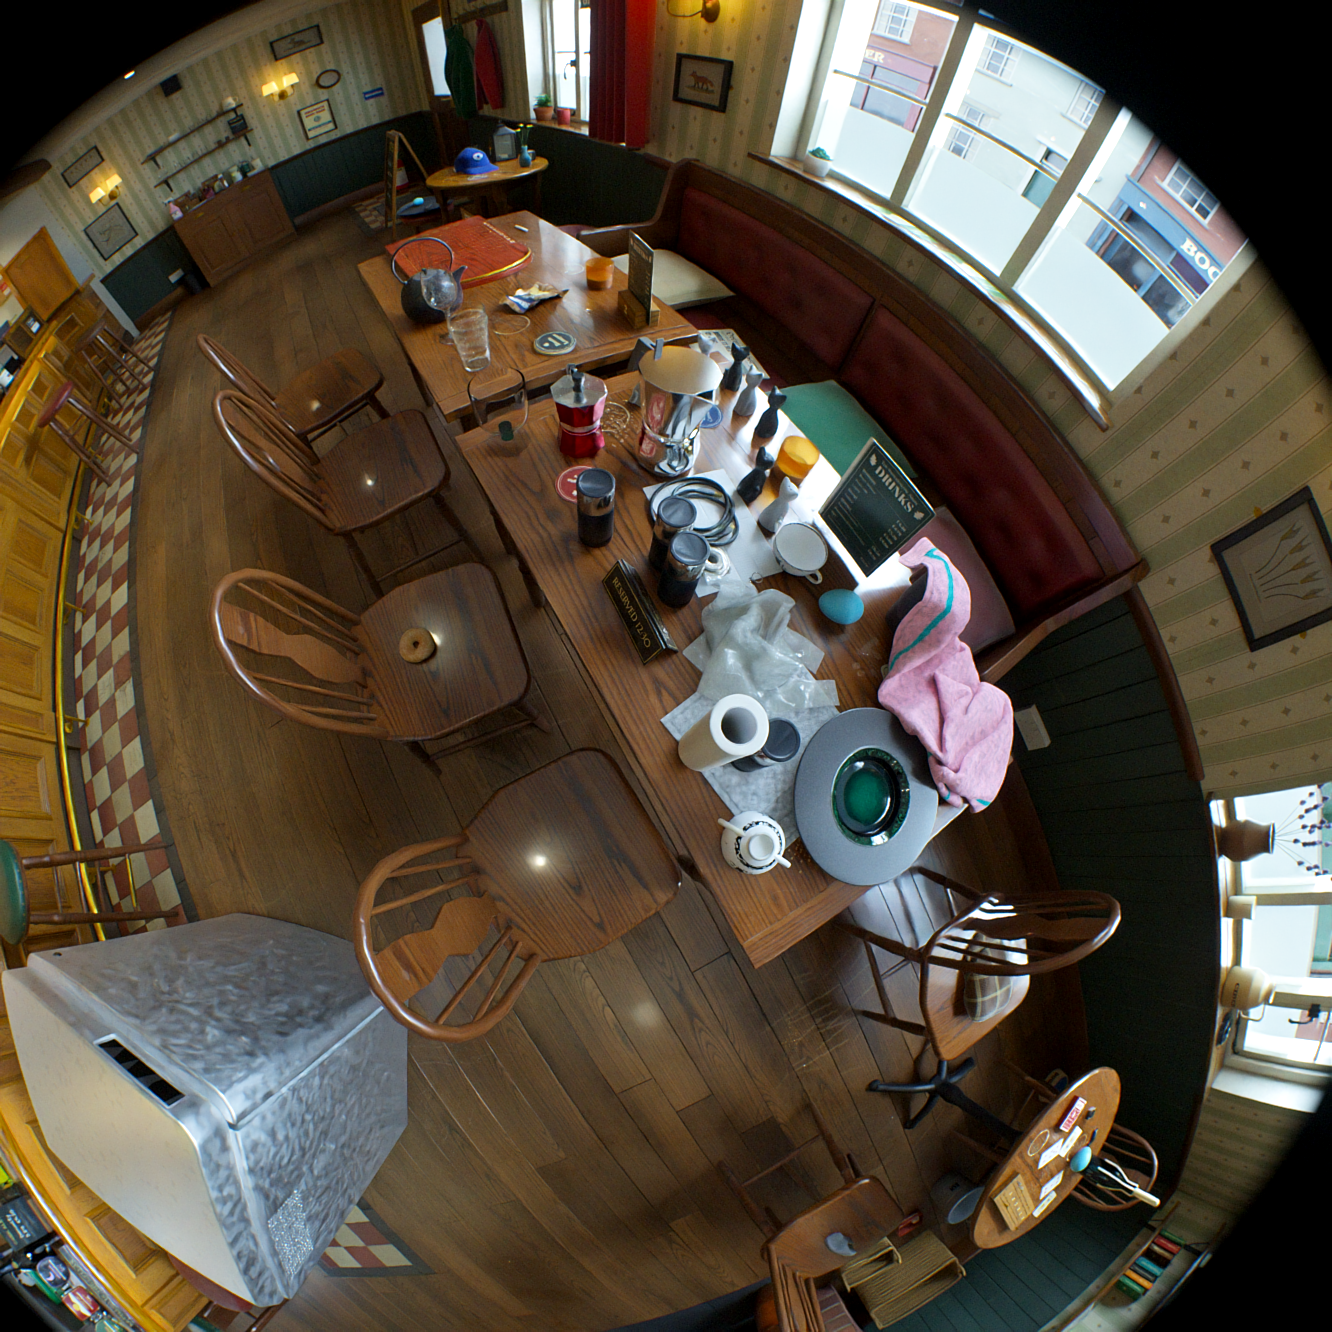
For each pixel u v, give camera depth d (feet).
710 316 4.104
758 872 2.057
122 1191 0.948
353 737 4.729
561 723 4.763
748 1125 3.948
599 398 2.171
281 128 3.742
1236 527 0.940
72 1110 1.049
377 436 3.789
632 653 2.359
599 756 3.238
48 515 4.401
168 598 5.092
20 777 3.354
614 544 2.474
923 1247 3.031
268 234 6.784
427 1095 4.011
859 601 2.229
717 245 3.594
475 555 4.908
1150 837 2.475
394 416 3.837
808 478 2.586
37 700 3.984
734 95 1.754
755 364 3.904
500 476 2.565
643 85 1.951
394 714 3.287
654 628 2.203
